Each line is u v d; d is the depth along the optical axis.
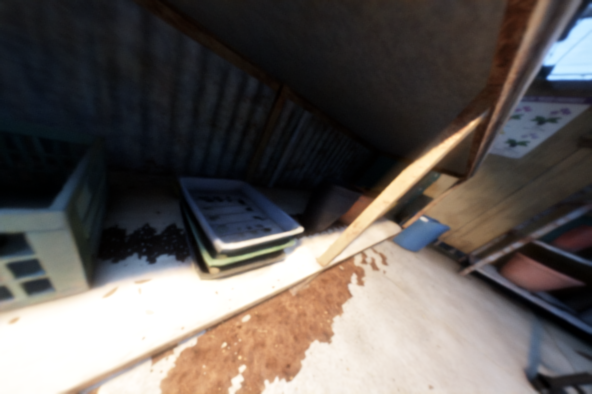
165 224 0.448
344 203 0.617
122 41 0.479
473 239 1.578
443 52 0.245
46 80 0.460
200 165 0.846
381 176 1.560
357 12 0.234
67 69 0.459
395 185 0.368
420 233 1.291
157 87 0.579
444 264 1.370
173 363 0.331
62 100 0.491
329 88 0.536
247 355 0.382
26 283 0.237
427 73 0.301
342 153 1.427
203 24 0.435
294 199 1.031
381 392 0.409
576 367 0.757
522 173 1.376
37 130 0.331
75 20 0.423
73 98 0.498
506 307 1.056
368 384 0.414
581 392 0.495
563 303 1.154
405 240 1.360
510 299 1.192
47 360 0.188
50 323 0.215
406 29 0.231
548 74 1.538
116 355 0.210
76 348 0.203
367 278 0.819
